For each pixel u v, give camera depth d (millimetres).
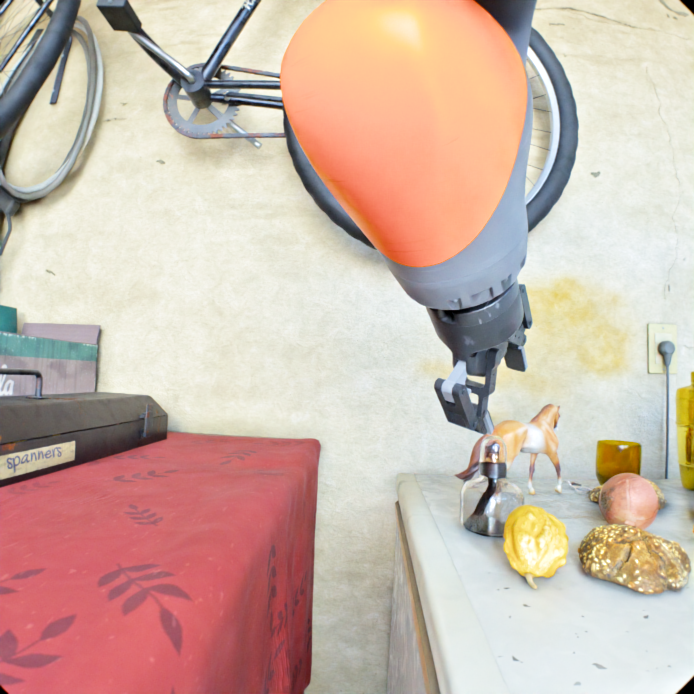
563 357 926
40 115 1077
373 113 185
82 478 498
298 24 1038
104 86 1067
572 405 916
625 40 972
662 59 961
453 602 332
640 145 949
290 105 209
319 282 979
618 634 274
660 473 889
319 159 223
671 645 247
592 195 949
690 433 669
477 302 287
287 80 201
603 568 357
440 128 183
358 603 916
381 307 964
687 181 934
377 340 959
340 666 907
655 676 216
